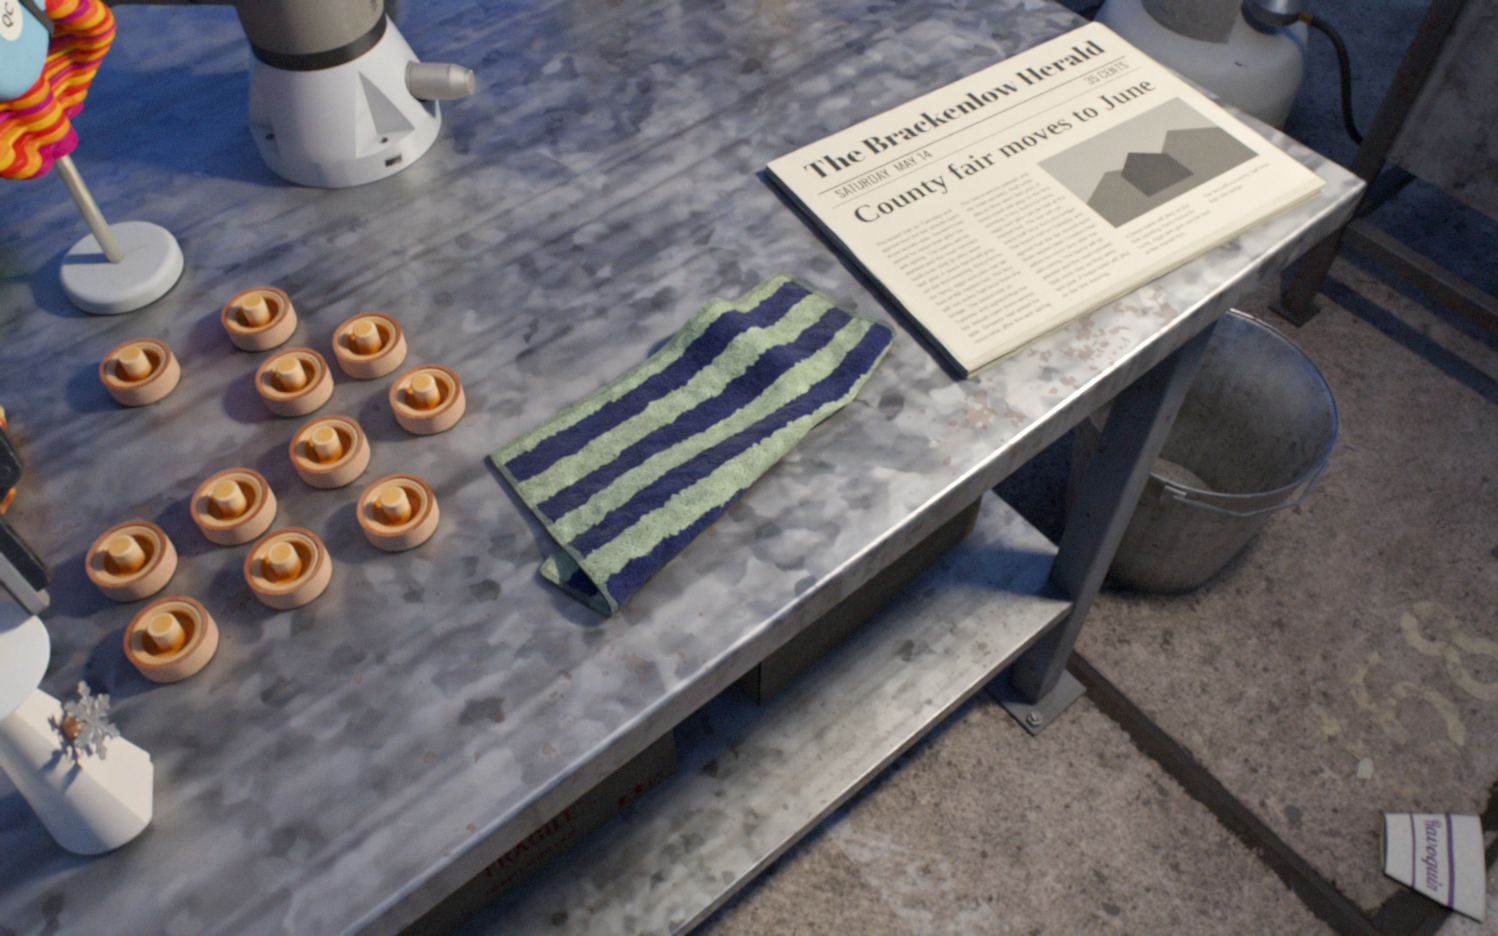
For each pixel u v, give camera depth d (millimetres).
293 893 531
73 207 814
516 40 924
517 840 572
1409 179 1703
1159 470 1598
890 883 1285
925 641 1192
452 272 769
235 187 824
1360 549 1532
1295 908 1264
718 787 1104
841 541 640
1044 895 1276
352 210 807
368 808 554
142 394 697
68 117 694
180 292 762
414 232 793
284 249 785
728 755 1122
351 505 659
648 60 905
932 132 834
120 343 736
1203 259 766
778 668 1119
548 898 1045
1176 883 1282
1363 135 2034
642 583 617
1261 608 1482
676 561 634
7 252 787
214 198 817
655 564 619
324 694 590
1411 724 1387
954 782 1354
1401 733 1379
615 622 612
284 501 661
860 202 791
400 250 783
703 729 1139
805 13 940
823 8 944
